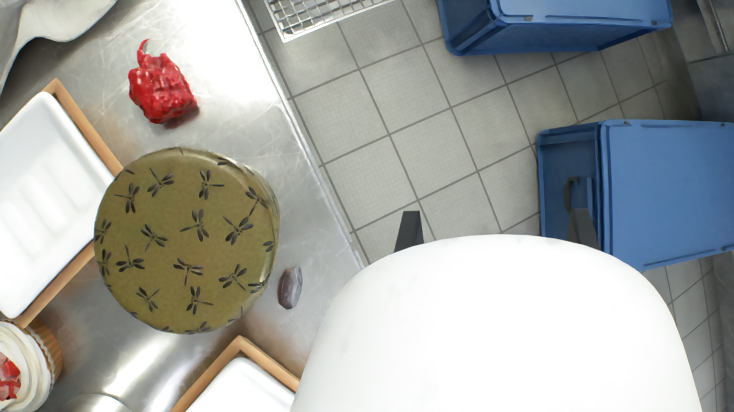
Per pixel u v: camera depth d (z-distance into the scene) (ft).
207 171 0.525
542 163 4.195
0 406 0.691
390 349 0.205
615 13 3.107
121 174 0.506
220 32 0.853
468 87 4.012
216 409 0.864
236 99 0.877
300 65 3.701
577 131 3.581
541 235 4.282
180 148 0.520
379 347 0.210
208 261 0.538
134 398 0.902
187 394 0.807
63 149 0.749
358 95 3.828
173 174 0.518
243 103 0.881
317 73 3.737
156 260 0.525
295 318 0.954
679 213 3.445
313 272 0.950
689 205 3.464
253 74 0.878
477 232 4.190
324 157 3.835
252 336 0.940
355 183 3.914
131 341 0.888
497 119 4.102
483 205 4.171
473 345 0.190
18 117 0.646
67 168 0.754
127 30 0.812
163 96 0.759
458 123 4.032
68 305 0.851
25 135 0.678
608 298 0.205
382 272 0.260
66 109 0.702
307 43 3.688
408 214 0.362
